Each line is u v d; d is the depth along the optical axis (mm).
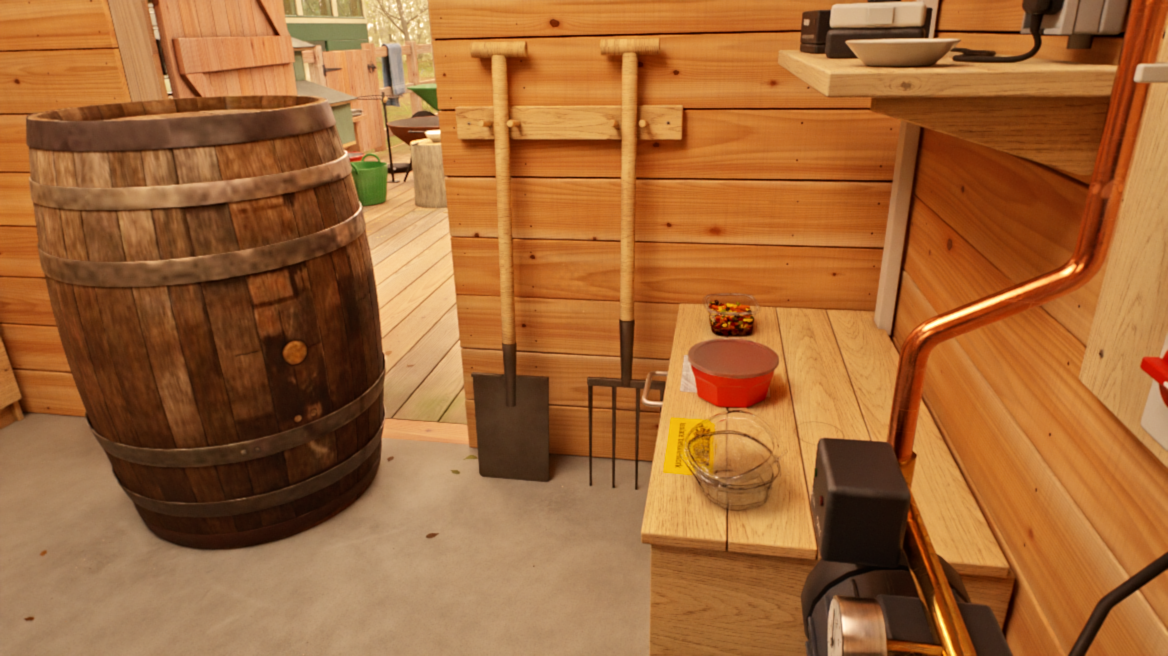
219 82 2160
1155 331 580
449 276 3387
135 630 1390
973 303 583
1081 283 554
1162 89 584
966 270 1093
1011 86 663
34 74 1796
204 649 1343
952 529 902
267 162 1378
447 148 1679
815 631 623
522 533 1637
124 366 1386
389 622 1397
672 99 1551
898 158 1398
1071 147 701
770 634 942
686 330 1517
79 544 1633
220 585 1501
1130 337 614
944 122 713
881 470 565
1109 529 672
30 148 1357
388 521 1688
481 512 1712
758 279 1664
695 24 1491
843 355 1386
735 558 908
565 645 1335
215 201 1327
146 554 1596
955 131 714
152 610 1438
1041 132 701
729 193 1604
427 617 1407
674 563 927
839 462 576
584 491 1782
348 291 1570
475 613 1414
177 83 1938
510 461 1822
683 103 1550
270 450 1508
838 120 1510
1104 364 653
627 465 1884
